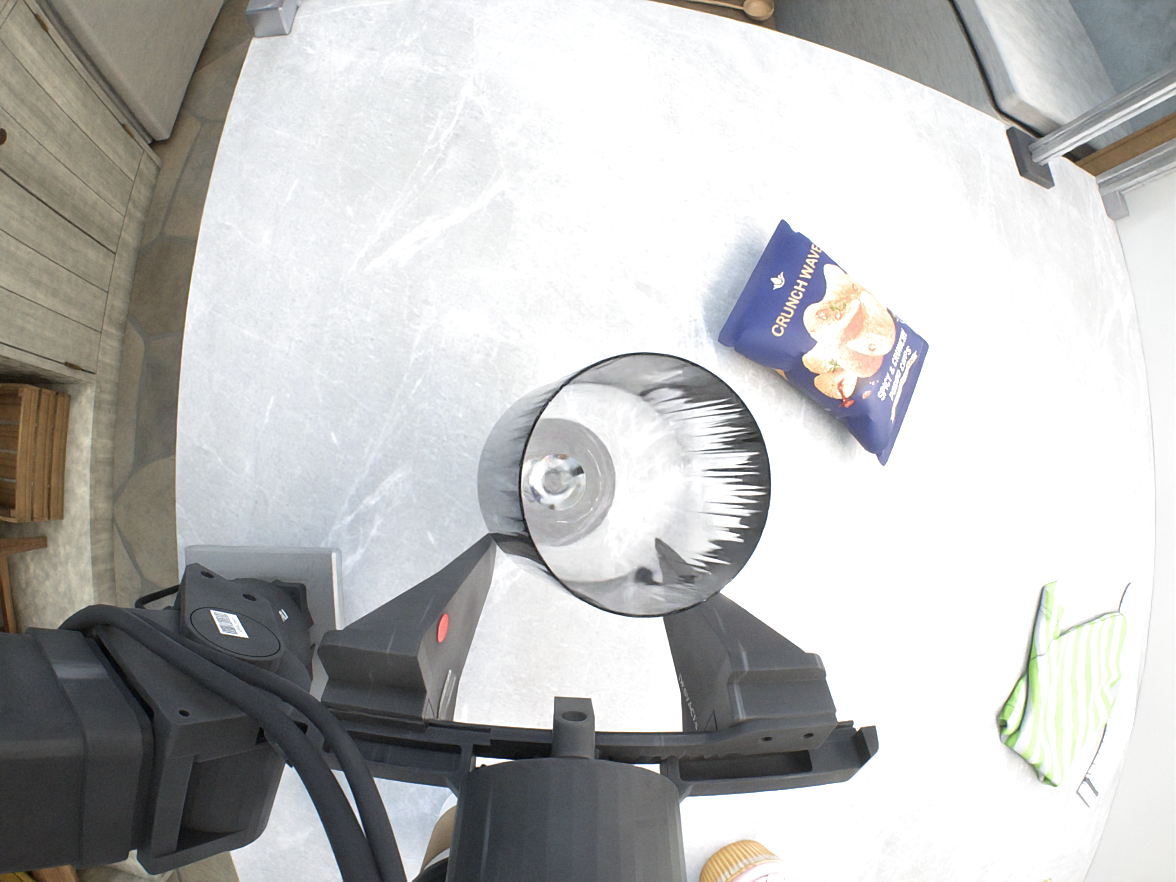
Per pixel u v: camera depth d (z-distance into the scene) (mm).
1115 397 432
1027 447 380
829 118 362
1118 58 670
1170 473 427
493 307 290
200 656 103
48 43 482
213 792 113
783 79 356
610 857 86
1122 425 432
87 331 828
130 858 747
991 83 571
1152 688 406
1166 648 400
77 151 683
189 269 1031
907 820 324
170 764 95
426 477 274
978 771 345
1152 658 418
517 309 293
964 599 349
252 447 253
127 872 735
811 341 282
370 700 124
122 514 948
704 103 335
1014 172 420
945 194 385
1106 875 364
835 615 321
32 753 61
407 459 272
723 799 293
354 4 286
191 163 1043
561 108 311
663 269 315
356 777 76
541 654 278
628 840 91
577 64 317
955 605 346
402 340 277
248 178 263
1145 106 275
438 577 157
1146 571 433
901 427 346
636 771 106
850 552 327
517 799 97
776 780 122
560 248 301
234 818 118
